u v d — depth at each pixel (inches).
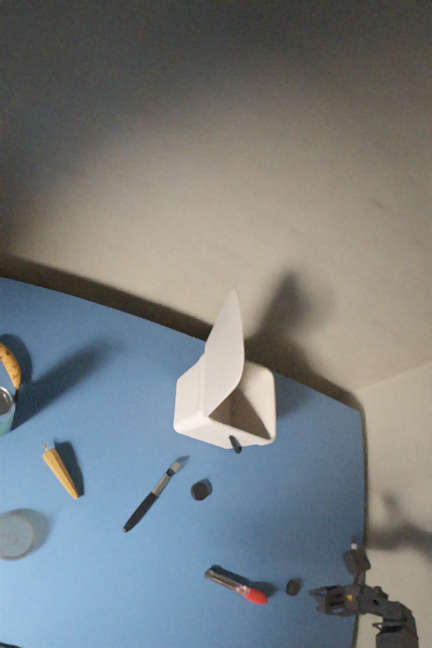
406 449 22.02
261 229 20.70
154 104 15.80
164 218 24.47
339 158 12.70
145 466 25.79
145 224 25.97
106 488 25.26
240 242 22.90
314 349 29.17
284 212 18.28
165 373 28.37
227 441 23.92
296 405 27.58
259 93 12.13
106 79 15.37
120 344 29.19
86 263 33.90
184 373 28.41
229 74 12.01
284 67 10.21
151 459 25.96
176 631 21.52
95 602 22.52
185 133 16.79
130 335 29.51
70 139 20.75
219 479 25.36
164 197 22.52
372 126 10.08
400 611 11.14
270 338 31.52
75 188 25.17
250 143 15.19
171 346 29.26
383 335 21.95
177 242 26.26
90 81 15.85
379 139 10.38
